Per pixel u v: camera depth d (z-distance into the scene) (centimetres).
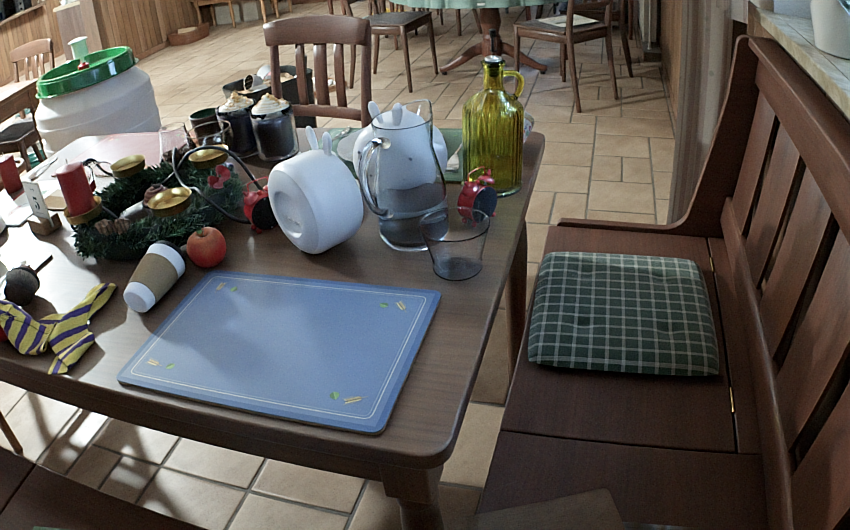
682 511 82.3
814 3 82.2
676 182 188.0
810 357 73.7
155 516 89.5
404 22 375.6
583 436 97.1
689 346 106.7
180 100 449.7
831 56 83.7
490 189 94.5
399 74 435.9
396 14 394.1
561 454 94.5
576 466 92.2
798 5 110.3
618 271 128.0
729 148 128.9
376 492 144.2
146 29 624.6
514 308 143.1
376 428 62.7
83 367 75.1
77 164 92.2
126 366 74.0
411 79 392.2
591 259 132.9
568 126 325.0
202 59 568.0
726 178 133.0
